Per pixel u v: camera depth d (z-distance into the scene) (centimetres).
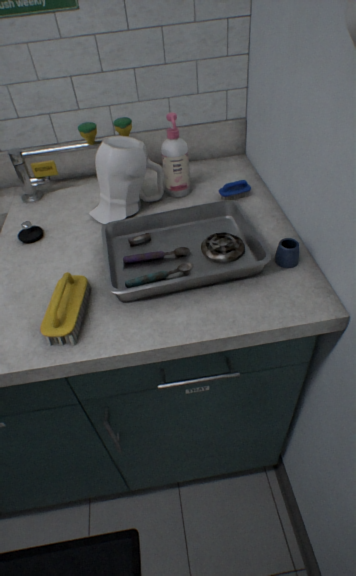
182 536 112.8
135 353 57.9
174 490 122.4
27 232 81.4
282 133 75.8
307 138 64.9
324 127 58.4
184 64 87.4
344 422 68.0
